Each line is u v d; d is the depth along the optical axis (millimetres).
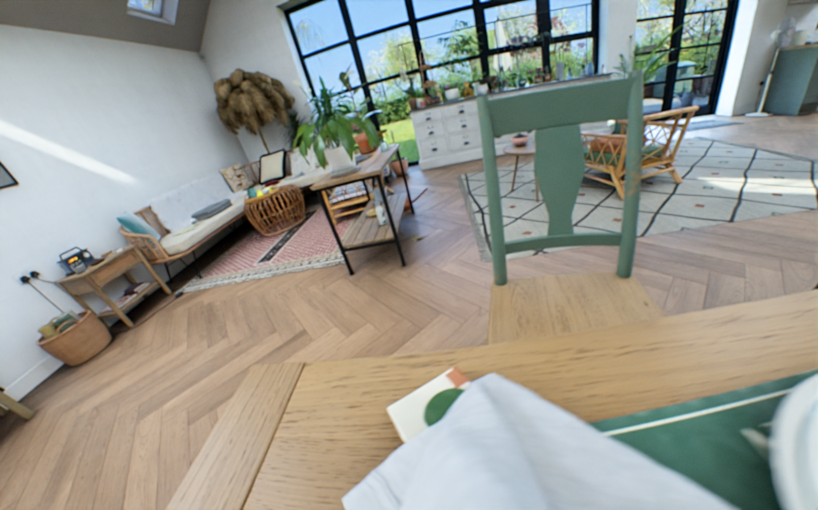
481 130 595
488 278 1505
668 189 1875
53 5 1752
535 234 1770
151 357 1582
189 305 2101
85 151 2094
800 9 2591
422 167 4053
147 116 2704
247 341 1512
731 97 3339
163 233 2800
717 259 1162
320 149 1289
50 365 1686
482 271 1573
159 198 2732
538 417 146
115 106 2367
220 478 171
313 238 2667
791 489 84
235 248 3071
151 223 2673
